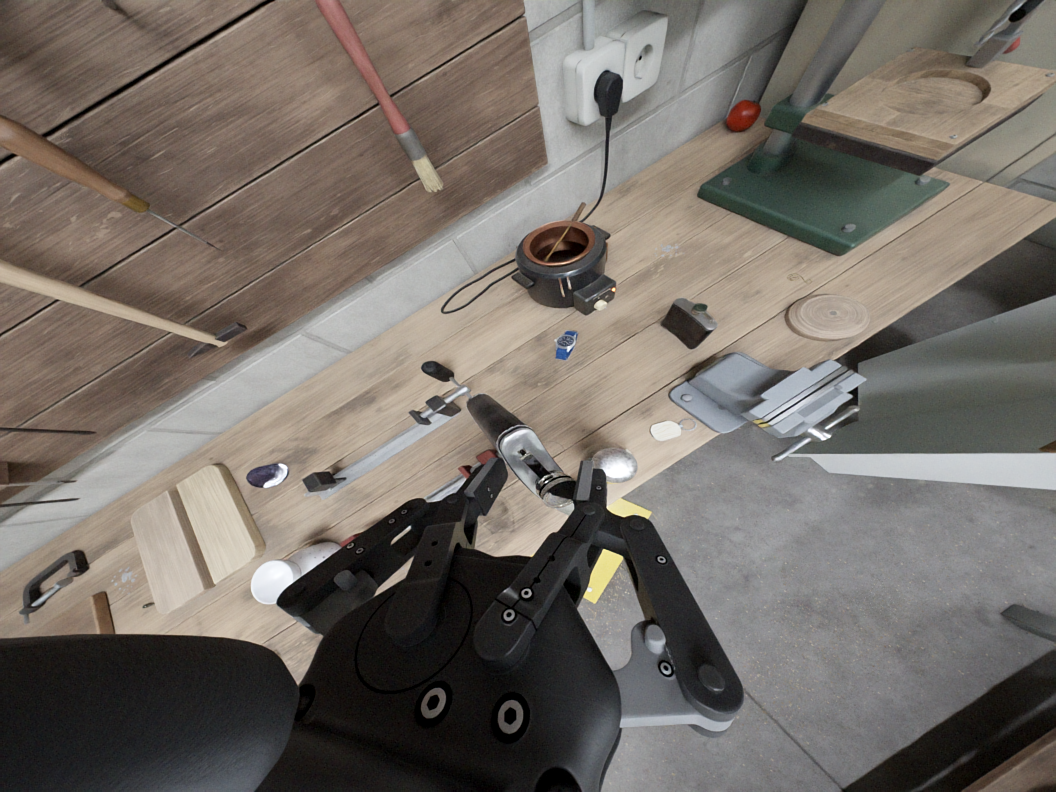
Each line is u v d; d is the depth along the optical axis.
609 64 0.426
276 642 0.508
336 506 0.567
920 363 0.899
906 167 0.406
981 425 0.632
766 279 0.553
